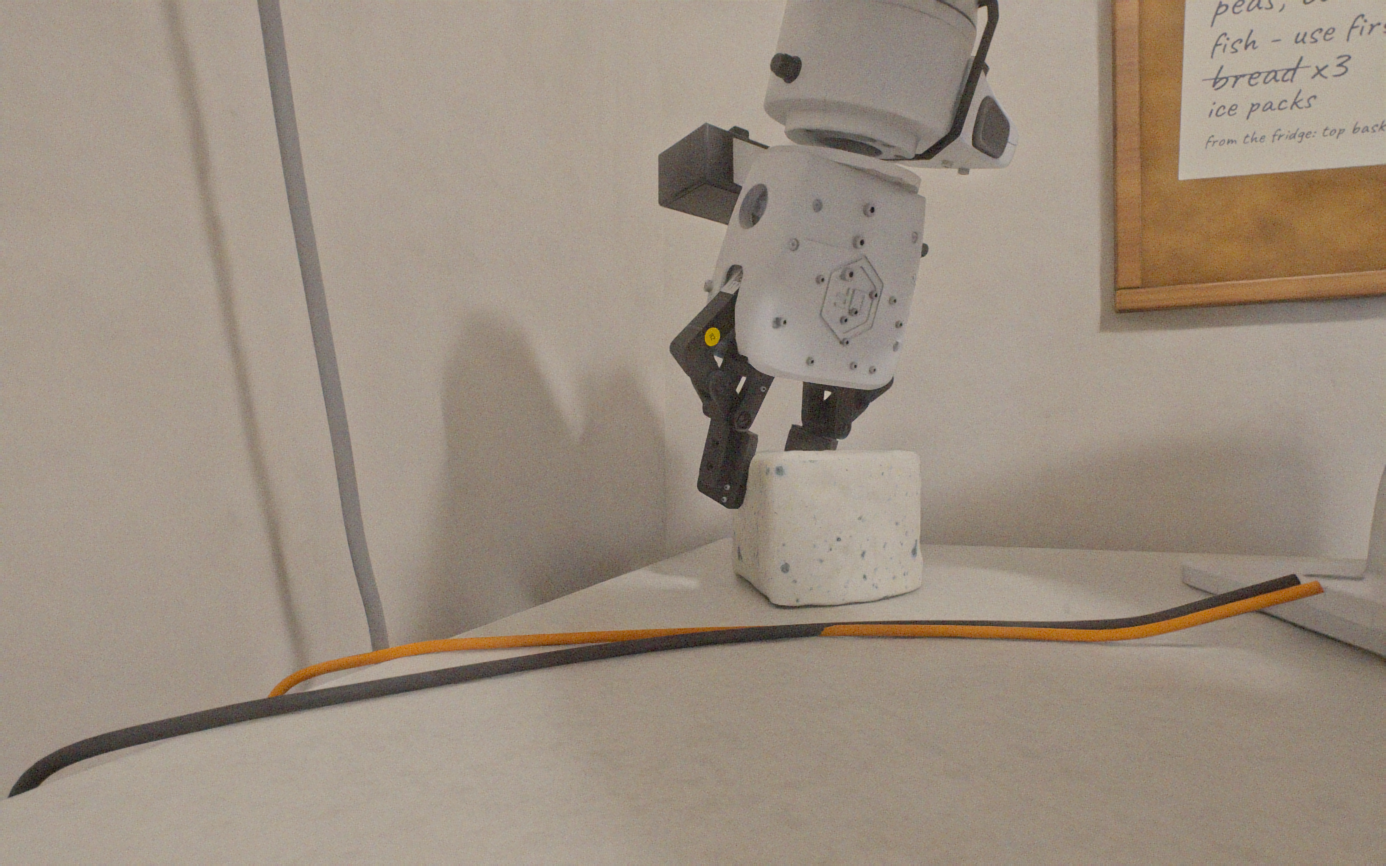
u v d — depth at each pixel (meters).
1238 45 0.540
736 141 0.414
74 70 0.243
